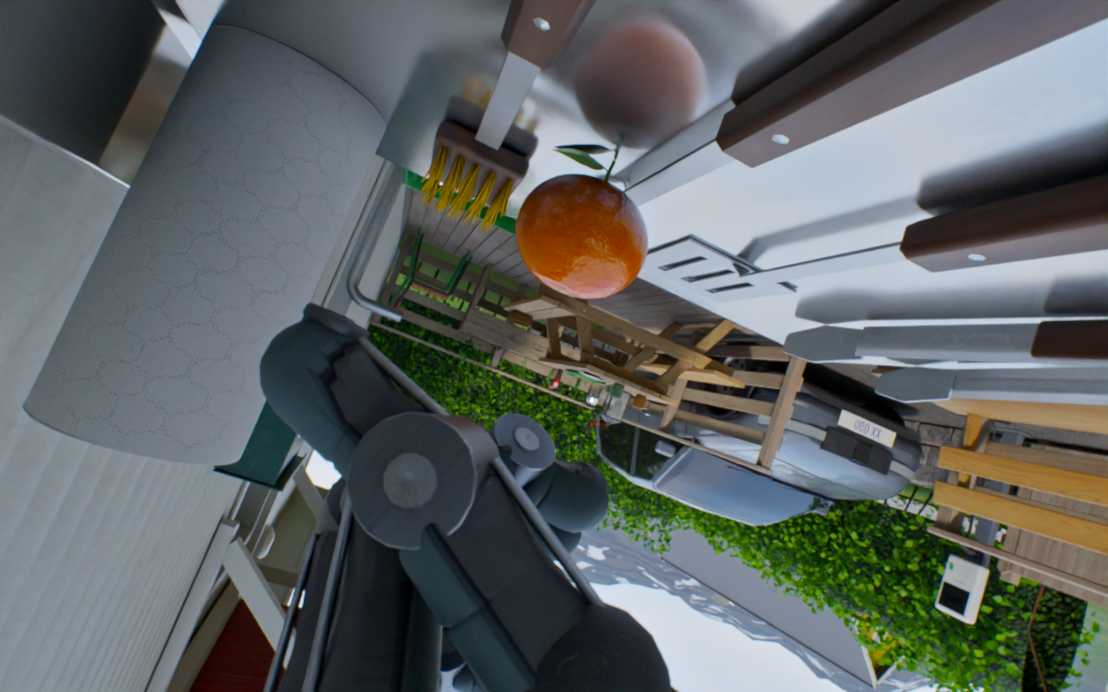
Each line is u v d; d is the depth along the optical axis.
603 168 0.318
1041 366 0.372
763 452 3.812
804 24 0.176
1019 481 2.190
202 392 0.325
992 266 0.273
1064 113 0.171
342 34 0.293
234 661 2.484
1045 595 4.828
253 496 2.786
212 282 0.321
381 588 0.100
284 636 0.116
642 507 8.094
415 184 1.399
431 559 0.087
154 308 0.312
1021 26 0.128
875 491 4.775
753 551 7.182
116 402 0.306
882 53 0.153
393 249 5.092
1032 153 0.192
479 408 7.437
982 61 0.141
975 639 4.671
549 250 0.286
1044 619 4.760
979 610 4.700
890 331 0.396
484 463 0.095
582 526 0.146
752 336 4.689
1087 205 0.183
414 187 1.398
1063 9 0.121
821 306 0.420
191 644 2.207
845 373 4.720
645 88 0.239
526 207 0.296
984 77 0.170
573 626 0.088
